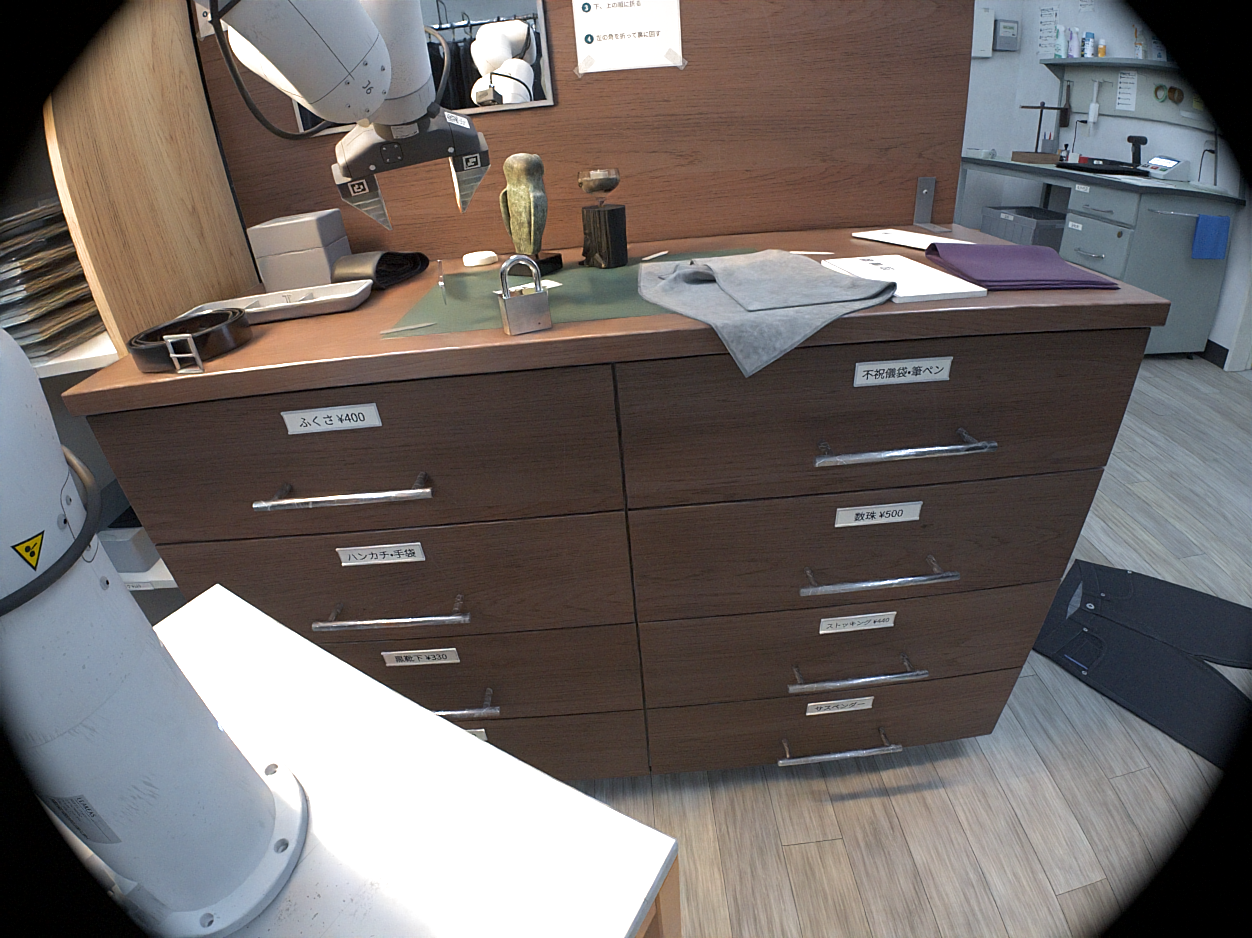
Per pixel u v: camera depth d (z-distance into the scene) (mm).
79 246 634
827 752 980
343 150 556
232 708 385
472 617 783
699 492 693
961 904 809
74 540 199
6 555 166
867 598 792
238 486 666
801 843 932
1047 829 885
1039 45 3292
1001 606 815
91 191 638
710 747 955
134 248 721
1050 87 3294
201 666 420
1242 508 1537
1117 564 1416
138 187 724
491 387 615
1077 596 1337
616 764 971
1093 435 672
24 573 173
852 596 789
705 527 719
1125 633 1213
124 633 221
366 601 763
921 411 647
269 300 798
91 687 200
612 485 683
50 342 769
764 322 574
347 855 296
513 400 623
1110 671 1134
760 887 876
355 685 401
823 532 730
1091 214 2421
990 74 3581
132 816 218
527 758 954
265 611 769
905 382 625
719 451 665
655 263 831
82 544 194
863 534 734
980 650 863
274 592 752
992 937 754
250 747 358
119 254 693
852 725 943
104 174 658
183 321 682
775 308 599
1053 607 1315
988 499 714
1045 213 3348
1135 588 1326
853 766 1043
